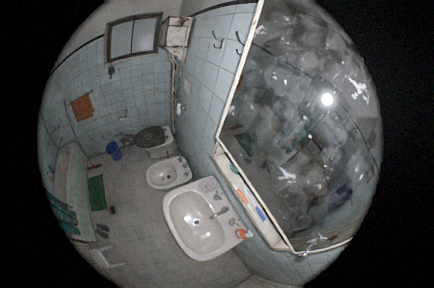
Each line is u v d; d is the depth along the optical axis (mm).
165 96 1446
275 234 260
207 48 478
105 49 500
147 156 1641
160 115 1642
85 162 1043
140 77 1037
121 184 1203
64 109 410
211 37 416
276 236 253
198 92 707
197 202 762
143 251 668
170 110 1677
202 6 341
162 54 966
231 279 538
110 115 1107
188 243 501
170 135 1530
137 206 1089
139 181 1336
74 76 334
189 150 1252
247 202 341
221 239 541
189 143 1179
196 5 373
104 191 1007
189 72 752
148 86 1192
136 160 1538
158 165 1213
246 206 339
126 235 736
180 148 1698
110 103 1000
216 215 557
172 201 651
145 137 1343
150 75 1096
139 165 1499
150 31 719
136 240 749
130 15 329
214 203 674
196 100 765
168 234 962
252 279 458
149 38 793
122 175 1297
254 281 393
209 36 424
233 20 262
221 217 612
